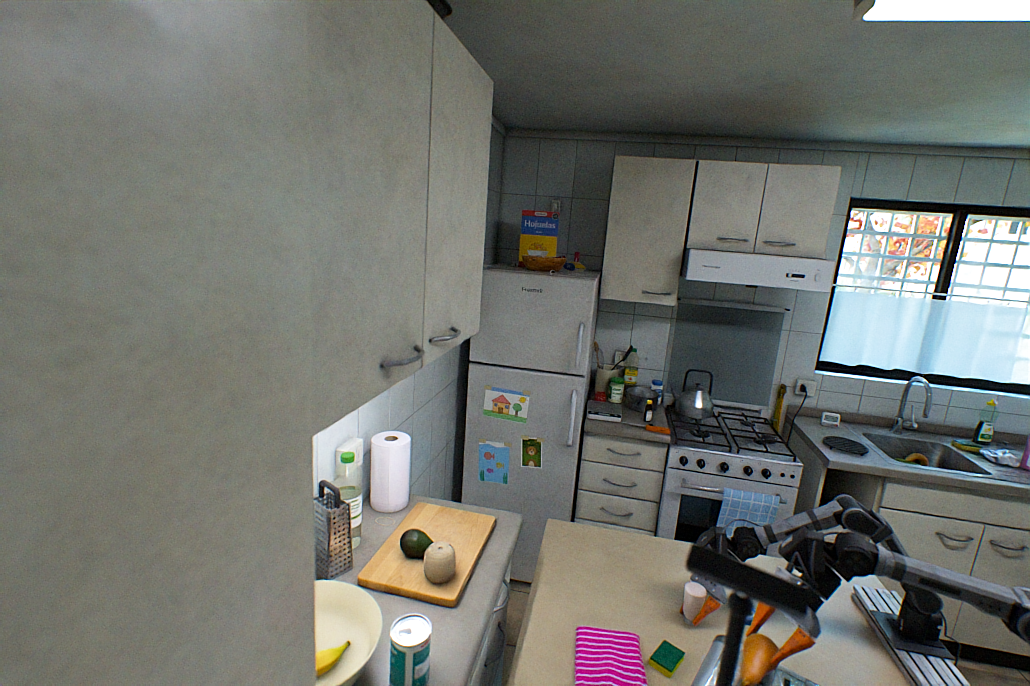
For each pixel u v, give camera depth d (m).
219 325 0.441
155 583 0.406
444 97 0.992
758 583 0.534
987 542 2.092
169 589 0.421
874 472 2.099
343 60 0.645
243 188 0.450
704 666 1.002
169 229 0.382
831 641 1.351
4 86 0.273
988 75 1.431
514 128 2.686
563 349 2.215
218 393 0.449
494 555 1.334
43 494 0.316
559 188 2.715
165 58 0.363
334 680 0.925
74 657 0.348
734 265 2.174
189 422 0.421
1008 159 2.294
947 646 2.276
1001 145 2.232
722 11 1.168
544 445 2.321
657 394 2.597
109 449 0.355
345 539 1.211
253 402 0.495
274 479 0.541
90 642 0.358
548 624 1.334
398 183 0.838
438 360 2.088
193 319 0.413
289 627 0.602
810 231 2.224
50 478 0.319
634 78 1.701
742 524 2.165
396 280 0.873
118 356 0.354
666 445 2.286
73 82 0.306
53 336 0.311
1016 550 2.039
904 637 1.316
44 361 0.308
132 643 0.392
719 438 2.381
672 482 2.269
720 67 1.533
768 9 1.141
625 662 1.203
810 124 2.126
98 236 0.331
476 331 1.423
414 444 1.929
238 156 0.440
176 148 0.380
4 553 0.299
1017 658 2.225
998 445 2.437
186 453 0.422
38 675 0.325
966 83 1.507
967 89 1.557
